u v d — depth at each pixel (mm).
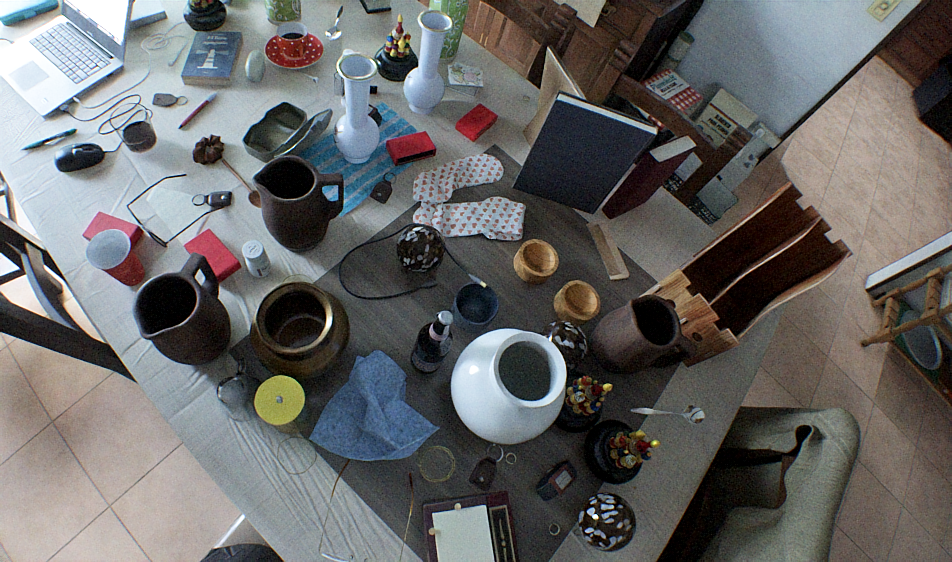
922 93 3465
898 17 1493
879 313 2222
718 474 1031
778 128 2145
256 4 1231
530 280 971
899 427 1916
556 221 1071
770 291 964
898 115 3360
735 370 985
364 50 1216
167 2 1178
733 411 936
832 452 735
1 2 1037
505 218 1040
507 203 1064
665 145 945
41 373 1356
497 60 1294
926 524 1707
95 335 1451
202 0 1085
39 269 959
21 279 1472
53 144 913
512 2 1281
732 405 941
